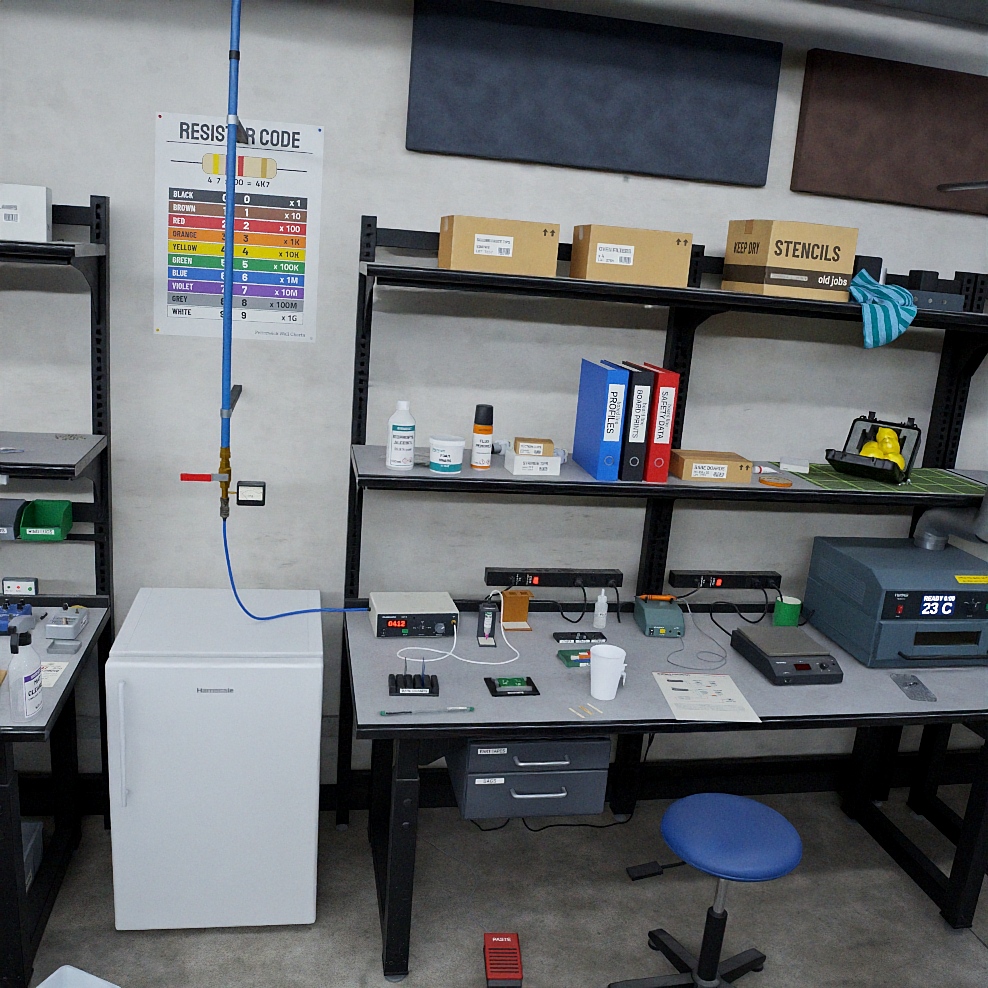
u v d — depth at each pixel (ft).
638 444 8.405
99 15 8.225
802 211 9.849
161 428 9.207
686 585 9.983
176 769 7.899
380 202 9.066
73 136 8.430
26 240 7.441
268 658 7.931
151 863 8.069
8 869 7.139
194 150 8.645
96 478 8.572
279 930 8.582
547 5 8.896
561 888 9.516
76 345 8.875
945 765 11.457
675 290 8.116
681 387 9.600
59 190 8.519
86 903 8.679
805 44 9.426
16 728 6.692
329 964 8.216
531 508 10.105
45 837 9.582
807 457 10.553
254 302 9.075
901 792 11.815
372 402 9.523
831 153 9.564
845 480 9.278
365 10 8.620
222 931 8.499
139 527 9.401
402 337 9.420
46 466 7.420
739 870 7.153
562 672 8.417
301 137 8.788
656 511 10.052
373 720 7.280
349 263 9.153
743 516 10.585
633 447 8.403
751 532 10.652
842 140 9.551
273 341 9.202
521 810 7.773
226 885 8.249
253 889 8.307
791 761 11.008
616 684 7.924
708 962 7.897
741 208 9.723
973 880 8.964
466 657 8.573
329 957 8.300
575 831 10.518
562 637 9.174
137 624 8.354
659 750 11.134
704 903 9.434
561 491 8.256
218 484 9.441
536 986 8.156
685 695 8.134
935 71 9.549
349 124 8.842
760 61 9.206
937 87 9.595
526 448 8.400
